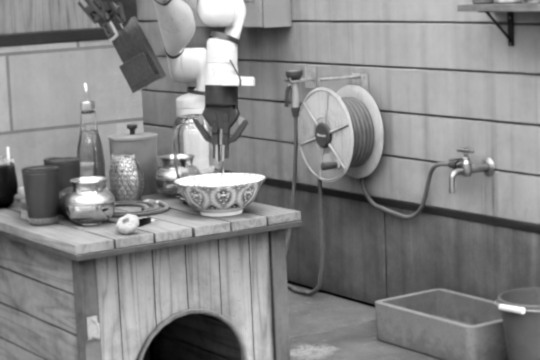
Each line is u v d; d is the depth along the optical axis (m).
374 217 4.938
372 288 4.993
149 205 3.376
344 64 5.010
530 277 4.303
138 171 3.446
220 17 3.166
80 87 3.692
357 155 4.810
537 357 3.996
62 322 3.084
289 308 5.011
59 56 3.651
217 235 3.092
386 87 4.798
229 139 3.209
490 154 4.394
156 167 3.578
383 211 4.893
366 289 5.024
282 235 3.235
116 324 3.028
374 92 4.857
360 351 4.396
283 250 3.240
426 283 4.734
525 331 3.989
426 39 4.593
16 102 3.596
